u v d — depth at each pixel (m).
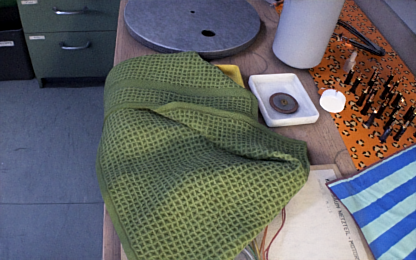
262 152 0.459
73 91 1.696
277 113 0.571
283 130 0.551
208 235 0.385
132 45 0.661
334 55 0.713
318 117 0.580
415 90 0.668
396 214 0.460
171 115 0.508
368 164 0.520
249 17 0.741
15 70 1.655
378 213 0.458
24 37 1.530
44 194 1.296
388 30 0.789
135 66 0.572
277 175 0.422
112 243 0.397
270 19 0.785
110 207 0.409
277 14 0.806
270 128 0.551
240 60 0.664
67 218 1.243
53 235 1.189
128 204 0.410
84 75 1.646
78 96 1.676
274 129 0.550
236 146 0.475
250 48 0.695
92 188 1.343
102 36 1.502
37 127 1.517
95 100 1.670
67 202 1.287
